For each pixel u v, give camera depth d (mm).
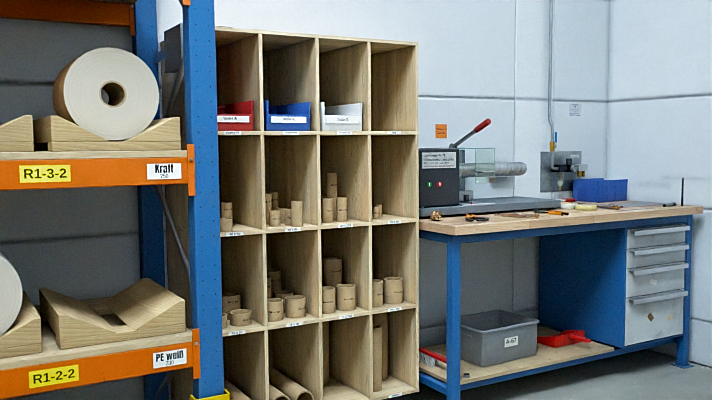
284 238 3246
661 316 3857
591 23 4367
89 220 2975
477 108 3967
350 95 3156
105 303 2755
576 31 4308
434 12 3779
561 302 4077
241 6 3244
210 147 2392
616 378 3804
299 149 3065
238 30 2721
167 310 2404
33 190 2860
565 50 4273
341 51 3207
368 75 3023
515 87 4099
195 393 2462
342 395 3180
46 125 2267
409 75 3184
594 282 3862
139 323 2389
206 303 2421
